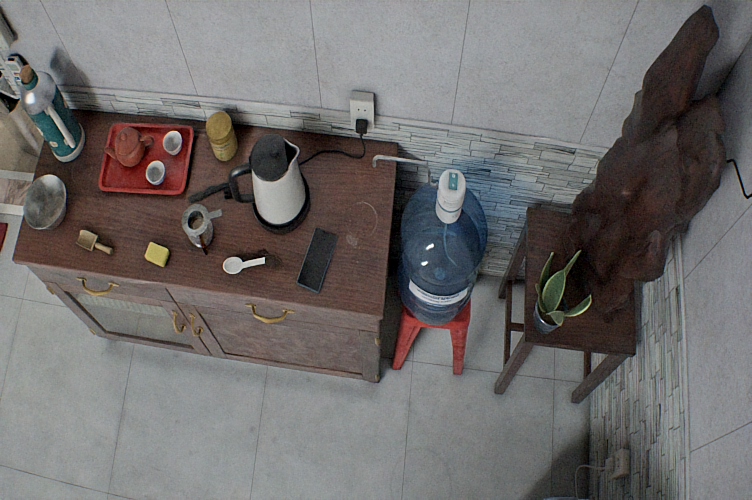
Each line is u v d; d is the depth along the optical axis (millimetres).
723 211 1548
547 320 1951
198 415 2576
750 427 1321
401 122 1944
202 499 2473
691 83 1319
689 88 1326
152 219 1961
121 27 1732
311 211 1966
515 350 2213
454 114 1885
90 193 1992
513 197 2215
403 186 2256
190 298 2011
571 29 1532
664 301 1898
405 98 1855
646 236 1625
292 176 1806
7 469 2496
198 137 2049
